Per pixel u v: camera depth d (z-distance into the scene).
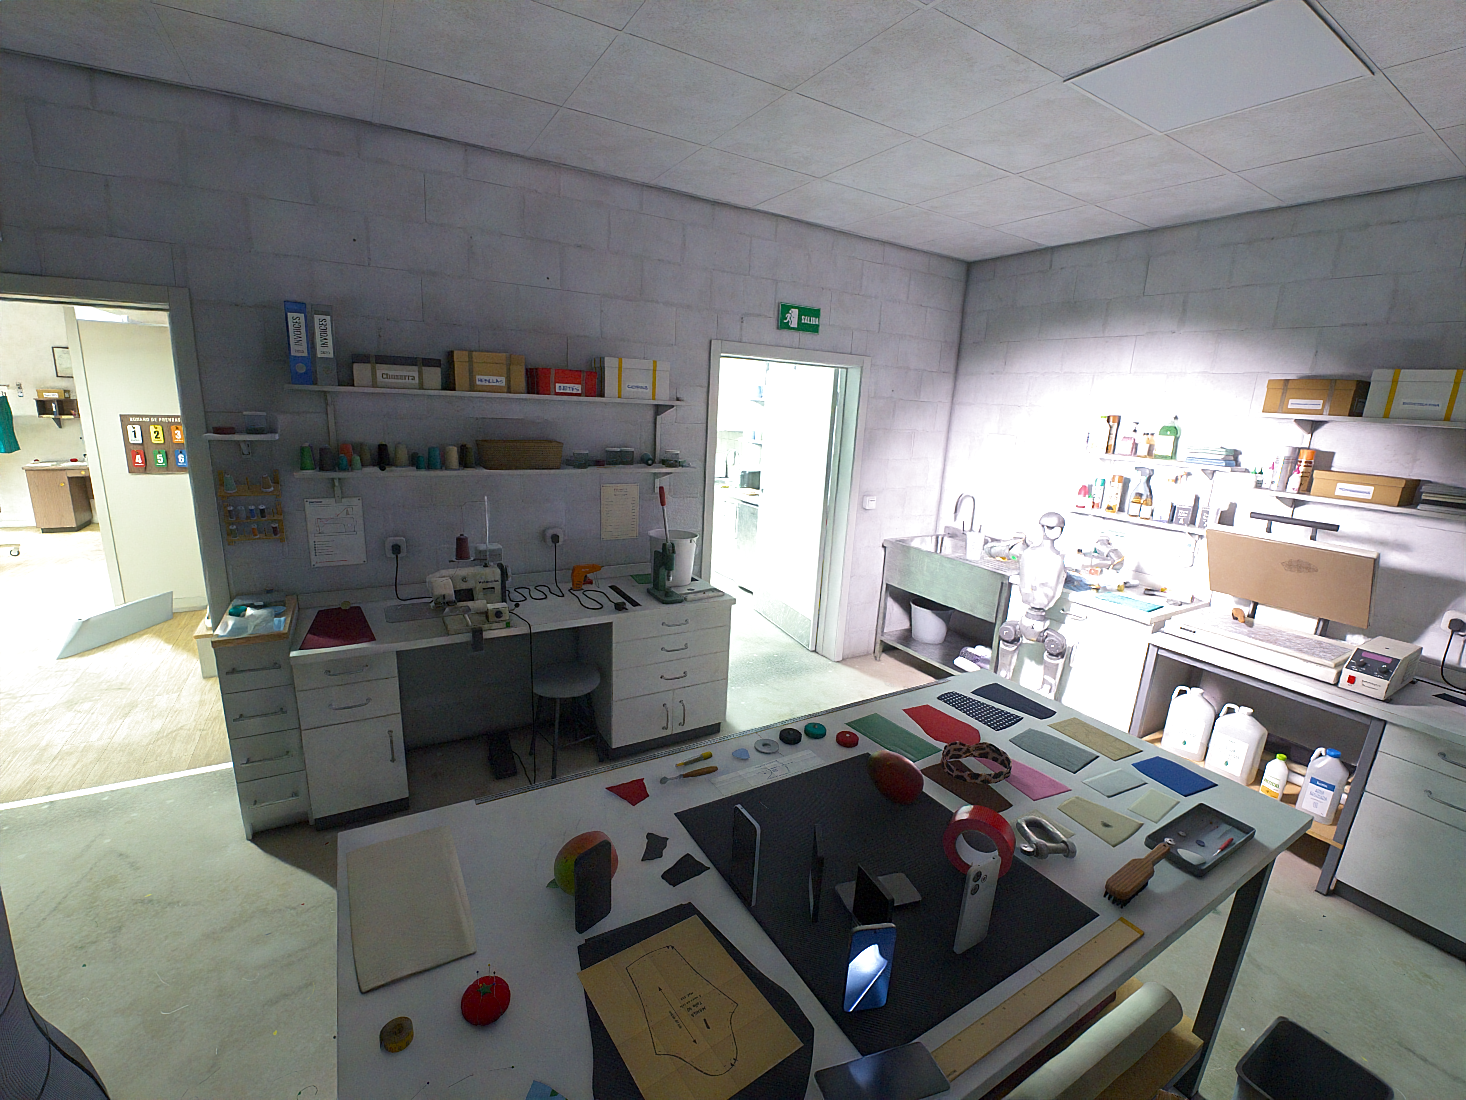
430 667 3.067
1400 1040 1.819
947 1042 0.875
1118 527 3.599
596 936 1.033
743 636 4.910
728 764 1.555
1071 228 3.393
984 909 1.038
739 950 1.022
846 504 4.265
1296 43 1.600
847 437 4.203
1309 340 2.787
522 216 2.845
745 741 1.666
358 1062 0.810
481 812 1.326
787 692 3.992
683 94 2.139
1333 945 2.175
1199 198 2.803
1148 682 2.948
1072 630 3.281
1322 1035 1.836
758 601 5.465
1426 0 1.392
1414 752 2.167
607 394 3.012
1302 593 2.674
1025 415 4.047
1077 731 1.801
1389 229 2.523
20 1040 0.630
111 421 4.319
